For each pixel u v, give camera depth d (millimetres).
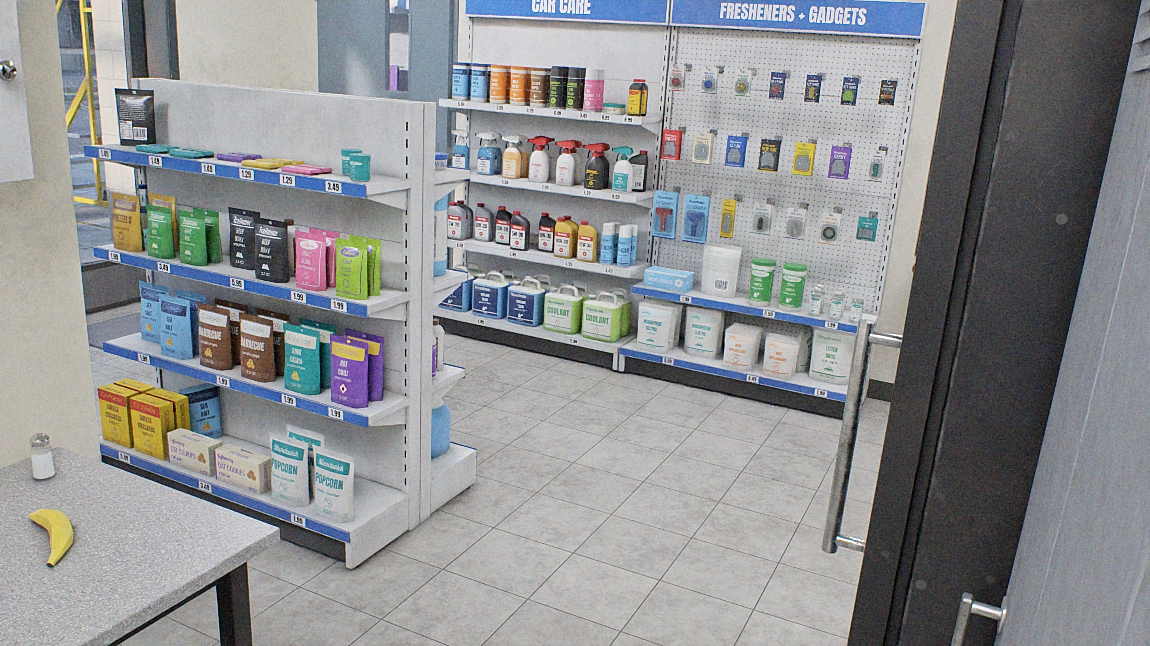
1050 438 872
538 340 4817
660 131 4576
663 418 4069
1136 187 625
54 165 1684
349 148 2714
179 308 2994
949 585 1145
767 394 4311
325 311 2917
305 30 5511
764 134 4356
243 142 2900
